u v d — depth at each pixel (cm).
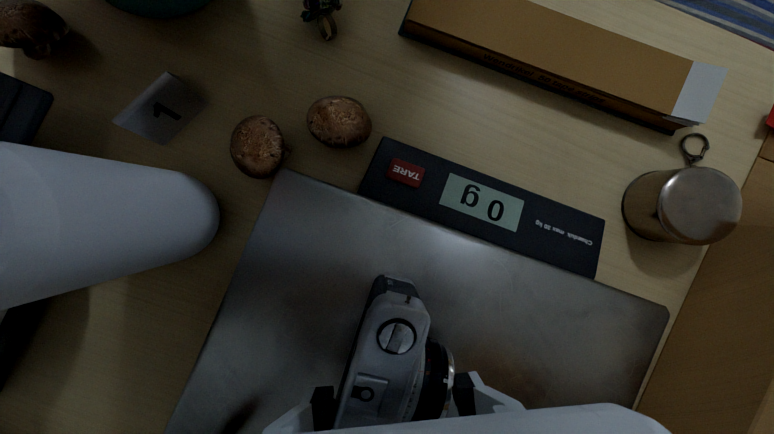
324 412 15.2
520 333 20.7
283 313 20.0
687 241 21.8
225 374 19.9
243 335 19.9
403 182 21.5
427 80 24.2
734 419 19.6
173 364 23.6
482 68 24.4
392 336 13.7
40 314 23.2
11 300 11.0
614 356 21.0
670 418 23.0
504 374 20.7
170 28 23.4
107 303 23.4
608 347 20.9
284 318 20.0
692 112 22.8
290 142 23.8
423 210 21.4
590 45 22.7
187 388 19.8
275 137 20.6
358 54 24.0
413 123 24.2
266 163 20.7
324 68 23.9
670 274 25.3
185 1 22.0
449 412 20.5
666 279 25.2
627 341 21.0
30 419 23.2
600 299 20.9
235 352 19.9
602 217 25.0
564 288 20.8
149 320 23.5
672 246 25.2
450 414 20.5
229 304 19.8
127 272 16.1
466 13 22.3
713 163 25.3
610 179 24.9
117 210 13.6
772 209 25.3
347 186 24.1
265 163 20.7
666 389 23.9
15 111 18.6
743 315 21.6
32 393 23.2
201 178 23.6
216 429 19.9
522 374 20.7
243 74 23.6
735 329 21.7
